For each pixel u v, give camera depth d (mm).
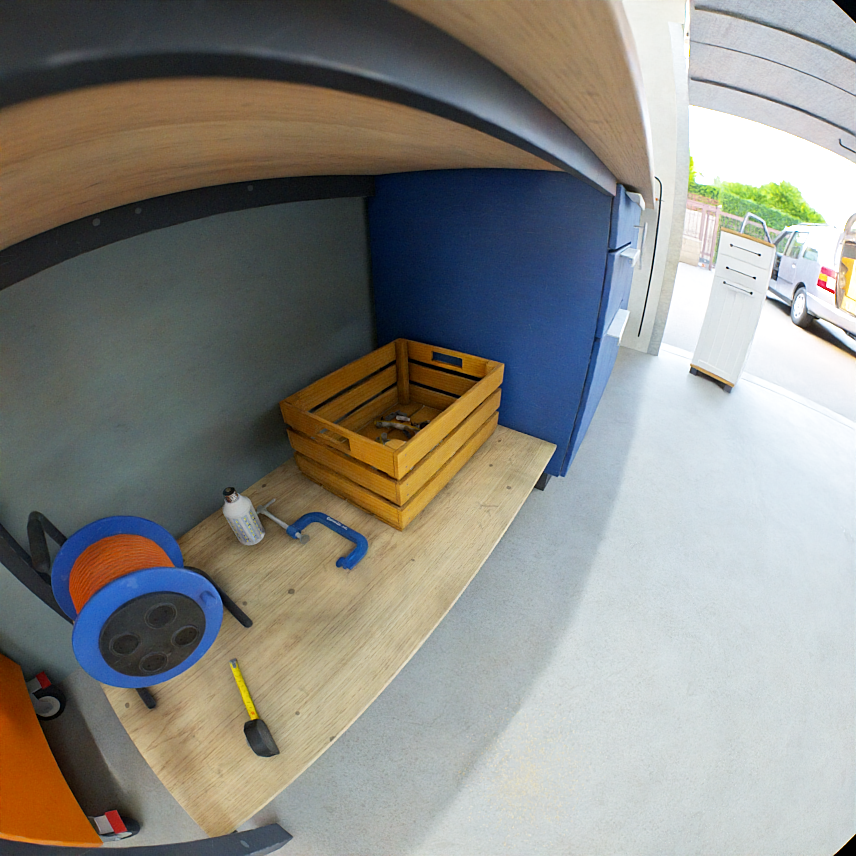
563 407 829
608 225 552
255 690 421
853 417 1235
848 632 373
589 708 505
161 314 557
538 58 100
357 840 315
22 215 170
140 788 315
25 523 405
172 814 289
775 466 994
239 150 276
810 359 2060
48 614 448
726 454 1089
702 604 638
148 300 524
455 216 728
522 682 579
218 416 746
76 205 247
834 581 524
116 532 397
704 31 464
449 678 603
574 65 100
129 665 309
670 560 767
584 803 336
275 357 825
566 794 362
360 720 530
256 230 648
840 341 2997
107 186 233
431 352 923
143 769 355
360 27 60
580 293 665
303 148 333
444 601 563
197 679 421
